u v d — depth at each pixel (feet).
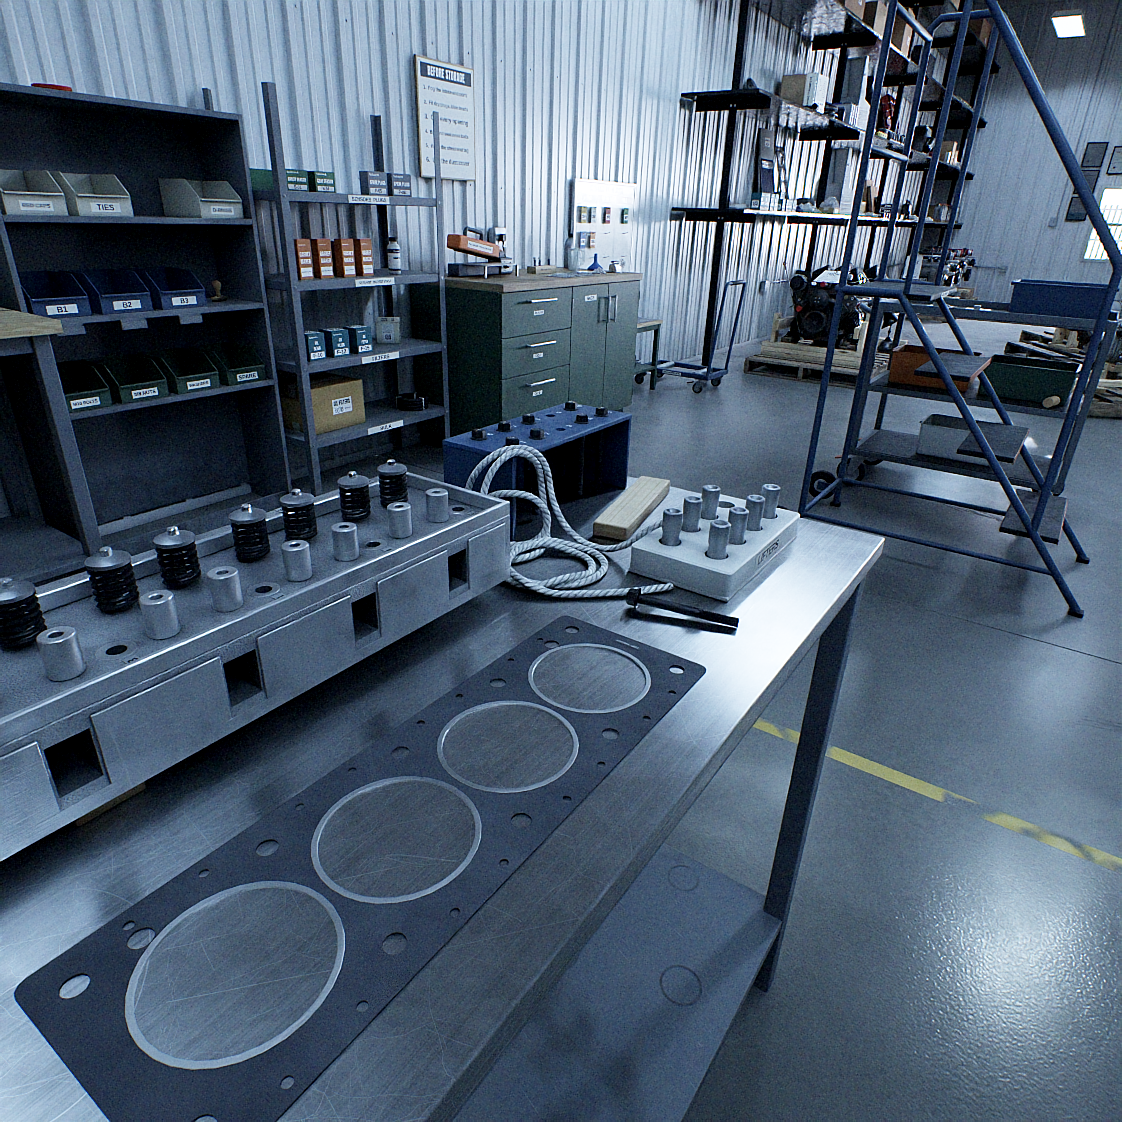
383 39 11.056
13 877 1.418
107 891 1.396
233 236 9.429
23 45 7.679
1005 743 6.308
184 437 10.103
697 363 22.448
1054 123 7.139
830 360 9.052
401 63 11.435
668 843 5.182
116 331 9.043
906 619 8.243
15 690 1.469
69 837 1.511
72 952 1.276
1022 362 11.429
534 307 12.412
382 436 13.188
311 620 1.827
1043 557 8.432
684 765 1.769
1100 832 5.406
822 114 20.621
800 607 2.514
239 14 9.331
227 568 1.784
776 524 2.896
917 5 27.960
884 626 8.084
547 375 13.231
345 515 2.332
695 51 18.234
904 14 7.857
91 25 8.055
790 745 6.195
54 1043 1.138
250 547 2.035
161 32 8.670
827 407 17.624
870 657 7.495
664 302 20.322
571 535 2.920
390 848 1.512
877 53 24.819
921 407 17.940
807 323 20.314
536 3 13.424
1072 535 9.786
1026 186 40.551
